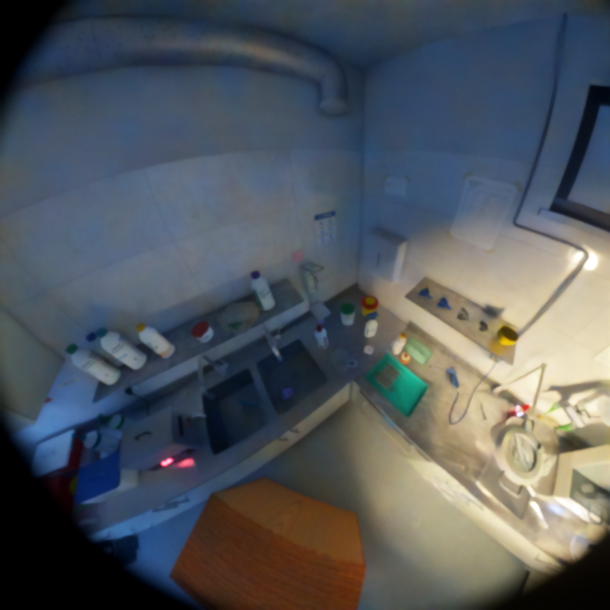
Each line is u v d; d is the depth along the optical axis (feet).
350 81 2.202
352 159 3.041
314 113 2.161
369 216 3.711
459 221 2.213
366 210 3.714
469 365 2.713
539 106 0.940
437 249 2.681
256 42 0.956
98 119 0.650
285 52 1.158
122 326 1.429
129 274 1.385
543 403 1.596
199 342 1.889
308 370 3.609
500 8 0.574
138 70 0.687
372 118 2.620
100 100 0.587
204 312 2.325
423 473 2.382
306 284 3.399
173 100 1.055
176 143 1.285
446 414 2.159
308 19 1.077
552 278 1.393
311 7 0.915
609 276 0.854
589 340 1.068
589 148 0.805
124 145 0.929
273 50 1.088
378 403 2.464
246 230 2.336
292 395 3.064
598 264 0.939
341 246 3.942
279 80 1.626
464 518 1.560
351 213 3.687
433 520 1.691
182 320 2.090
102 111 0.645
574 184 1.050
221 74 1.210
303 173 2.545
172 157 1.321
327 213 3.226
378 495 2.351
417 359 3.084
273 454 2.679
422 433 1.966
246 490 1.662
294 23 1.113
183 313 2.073
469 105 1.471
